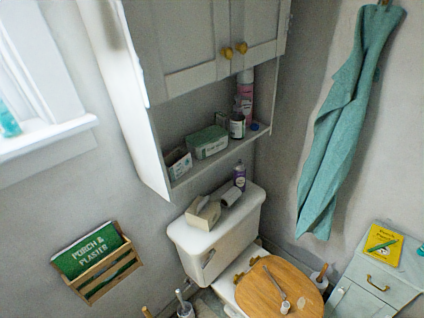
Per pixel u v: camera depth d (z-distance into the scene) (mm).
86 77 639
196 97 935
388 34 733
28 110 645
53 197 717
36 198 684
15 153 564
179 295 1362
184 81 625
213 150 926
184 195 1163
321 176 1013
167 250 1266
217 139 897
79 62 613
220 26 629
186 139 895
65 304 932
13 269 726
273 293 1273
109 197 859
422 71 765
